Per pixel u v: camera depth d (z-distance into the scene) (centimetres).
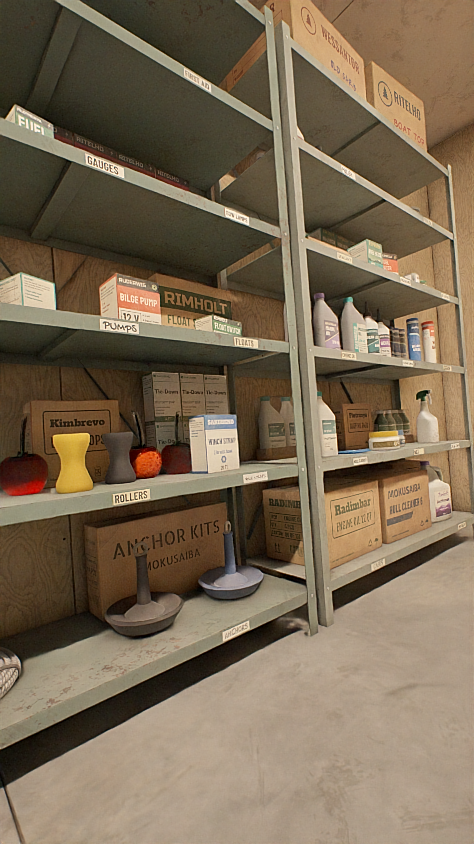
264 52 132.1
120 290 96.5
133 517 119.1
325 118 161.8
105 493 81.8
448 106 237.6
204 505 132.7
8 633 103.9
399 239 201.5
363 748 75.1
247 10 116.1
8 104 107.7
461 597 136.9
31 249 112.6
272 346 114.8
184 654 91.2
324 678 97.3
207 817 63.6
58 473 101.3
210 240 123.7
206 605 113.4
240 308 160.9
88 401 106.5
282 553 148.0
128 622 94.3
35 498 79.8
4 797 70.0
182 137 123.7
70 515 115.2
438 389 268.8
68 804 67.7
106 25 87.8
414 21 186.1
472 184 253.7
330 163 137.7
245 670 103.0
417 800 63.9
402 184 209.6
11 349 103.5
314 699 89.9
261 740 78.9
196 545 127.3
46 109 110.1
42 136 77.9
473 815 60.8
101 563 107.8
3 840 62.2
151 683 100.3
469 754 72.0
